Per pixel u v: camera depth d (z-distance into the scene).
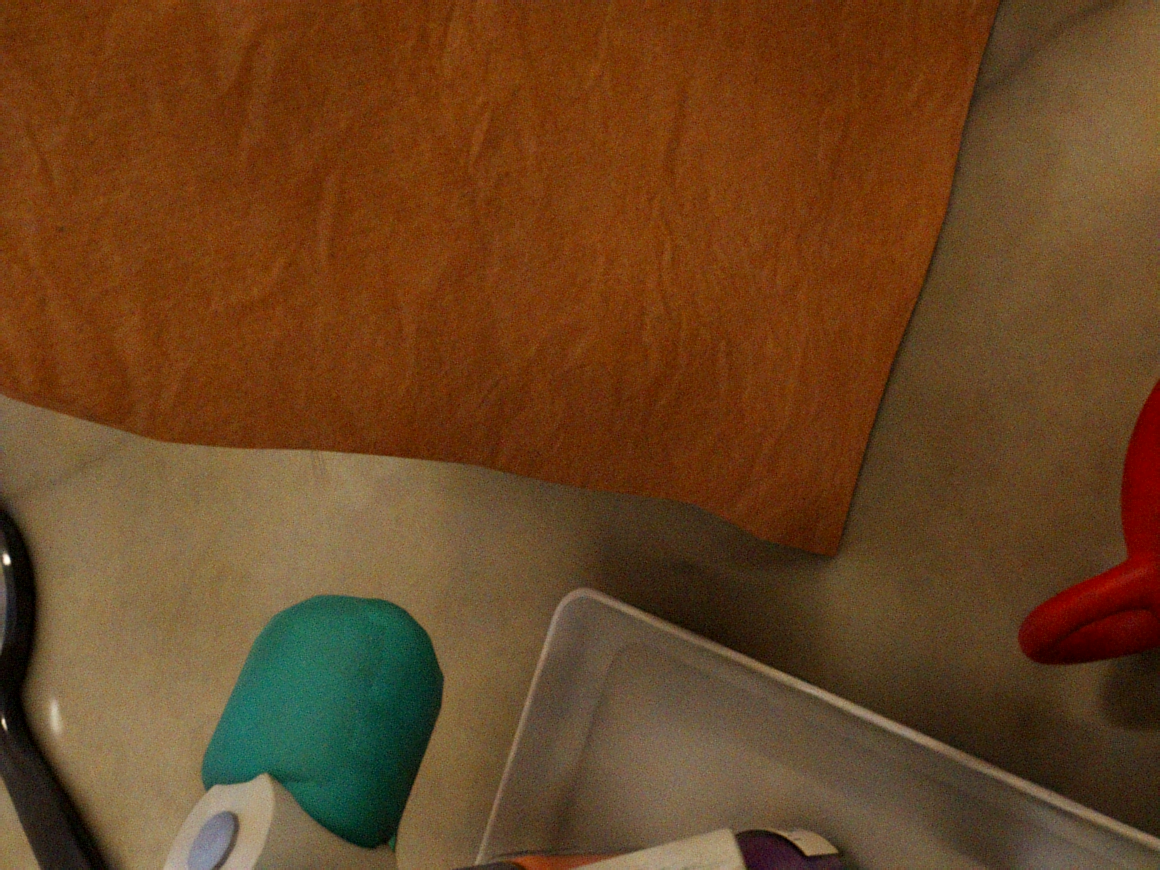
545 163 0.291
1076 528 0.365
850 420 0.392
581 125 0.296
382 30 0.260
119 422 0.233
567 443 0.307
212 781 0.149
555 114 0.291
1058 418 0.373
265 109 0.245
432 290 0.277
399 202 0.268
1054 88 0.388
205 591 0.572
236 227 0.244
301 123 0.251
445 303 0.279
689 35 0.315
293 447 0.259
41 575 0.644
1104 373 0.367
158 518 0.598
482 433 0.291
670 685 0.427
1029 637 0.316
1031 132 0.390
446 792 0.478
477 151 0.279
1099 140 0.378
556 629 0.434
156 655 0.584
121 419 0.233
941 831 0.369
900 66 0.371
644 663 0.434
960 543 0.383
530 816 0.444
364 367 0.266
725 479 0.350
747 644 0.418
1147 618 0.335
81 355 0.226
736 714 0.412
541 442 0.302
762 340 0.348
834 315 0.374
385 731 0.149
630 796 0.429
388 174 0.265
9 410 0.682
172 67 0.228
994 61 0.400
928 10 0.375
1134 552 0.307
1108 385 0.366
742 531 0.425
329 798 0.144
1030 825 0.356
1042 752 0.361
